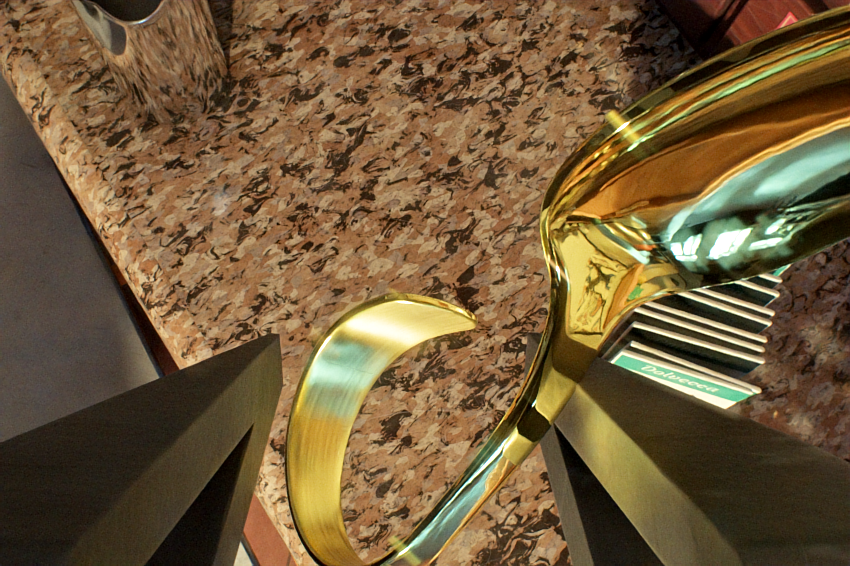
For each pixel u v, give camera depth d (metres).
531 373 0.113
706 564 0.078
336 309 0.457
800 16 0.410
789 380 0.457
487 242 0.470
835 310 0.468
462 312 0.138
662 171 0.106
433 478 0.437
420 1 0.506
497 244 0.470
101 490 0.083
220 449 0.113
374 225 0.470
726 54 0.082
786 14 0.417
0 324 0.638
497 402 0.448
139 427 0.099
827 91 0.094
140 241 0.463
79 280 0.648
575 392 0.117
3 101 0.683
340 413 0.157
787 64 0.088
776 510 0.078
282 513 0.436
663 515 0.088
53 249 0.654
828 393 0.456
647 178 0.106
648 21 0.509
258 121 0.483
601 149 0.094
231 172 0.475
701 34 0.481
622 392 0.112
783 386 0.456
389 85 0.492
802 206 0.111
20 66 0.489
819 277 0.473
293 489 0.148
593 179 0.101
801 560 0.071
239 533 0.125
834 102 0.096
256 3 0.502
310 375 0.151
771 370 0.458
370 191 0.475
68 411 0.623
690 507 0.081
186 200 0.469
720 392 0.407
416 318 0.141
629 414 0.104
